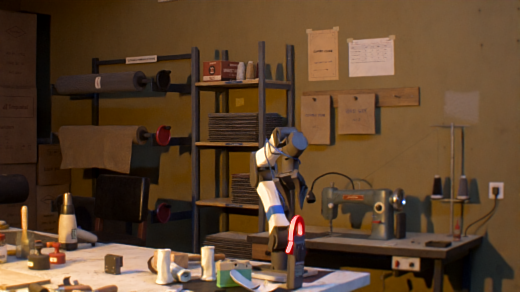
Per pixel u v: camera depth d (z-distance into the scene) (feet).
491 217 13.317
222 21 17.521
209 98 17.680
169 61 18.492
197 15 17.993
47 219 19.890
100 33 20.039
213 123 16.298
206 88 16.769
